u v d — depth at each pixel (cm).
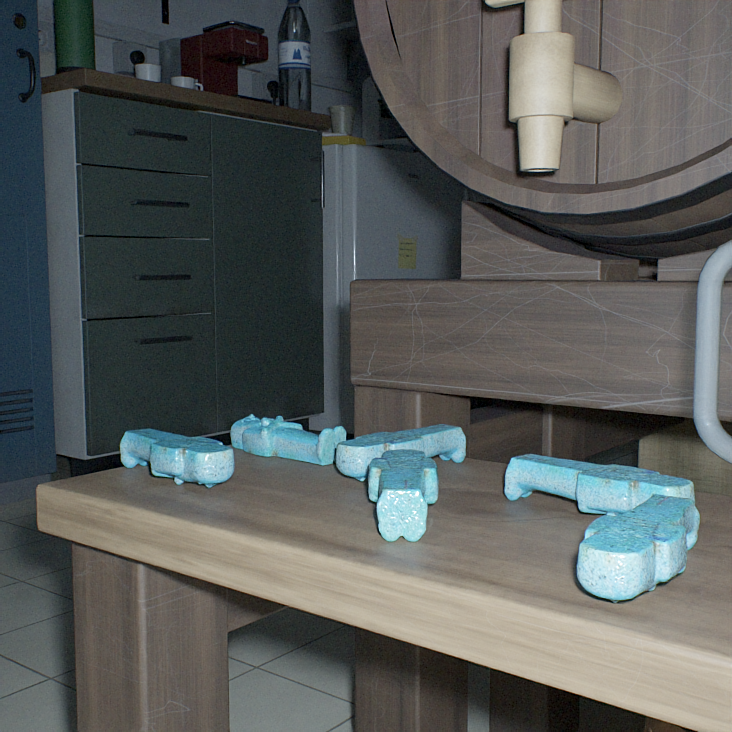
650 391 63.4
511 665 36.8
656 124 56.8
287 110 241.3
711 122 54.8
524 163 53.0
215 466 53.6
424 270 284.5
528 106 51.7
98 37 262.4
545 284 67.6
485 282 70.8
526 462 51.2
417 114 66.4
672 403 62.5
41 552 169.1
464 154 64.6
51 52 245.8
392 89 67.2
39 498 56.7
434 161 65.5
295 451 63.2
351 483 56.7
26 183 199.6
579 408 98.6
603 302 64.9
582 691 35.0
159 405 218.6
